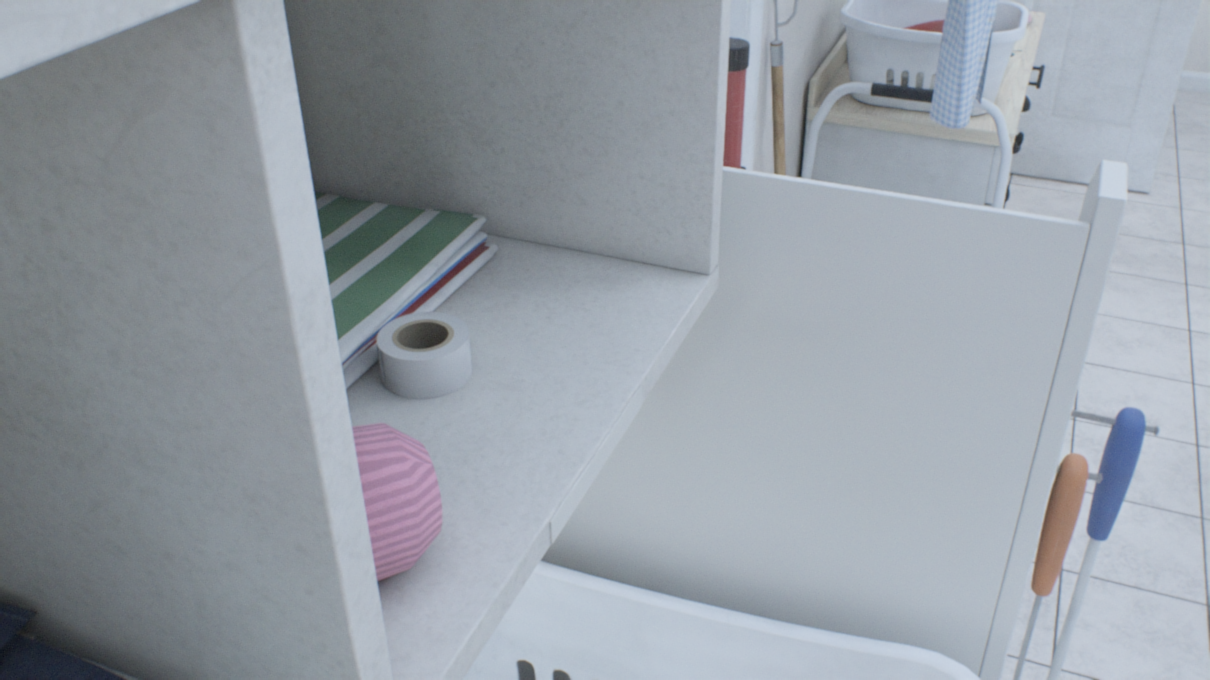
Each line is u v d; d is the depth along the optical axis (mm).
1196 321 3367
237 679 410
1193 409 2985
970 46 1870
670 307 681
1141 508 2647
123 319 330
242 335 313
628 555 944
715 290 732
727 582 916
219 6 258
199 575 384
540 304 685
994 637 839
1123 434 818
